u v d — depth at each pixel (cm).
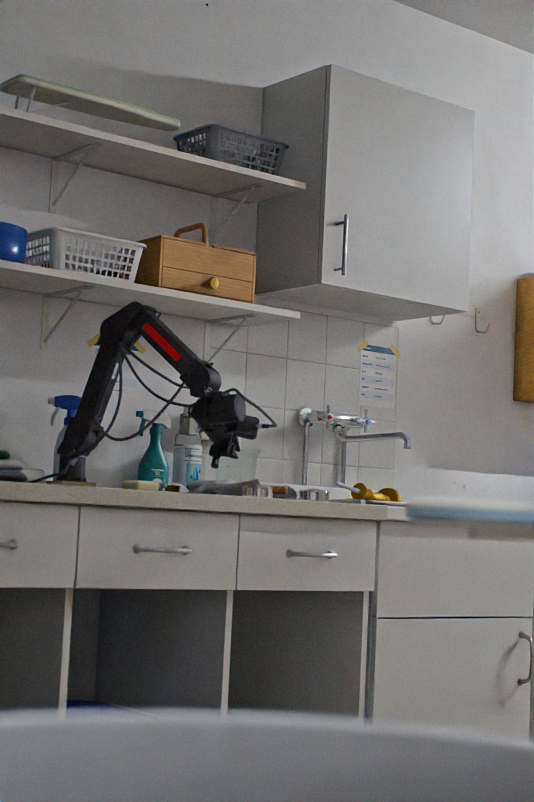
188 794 90.6
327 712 340.3
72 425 311.4
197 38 380.3
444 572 350.4
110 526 287.1
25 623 294.5
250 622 368.2
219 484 335.5
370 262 376.7
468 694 354.0
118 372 313.3
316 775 91.0
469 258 445.9
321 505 320.7
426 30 437.8
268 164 376.1
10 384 339.3
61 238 324.5
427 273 390.5
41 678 286.8
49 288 335.9
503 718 362.0
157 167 353.0
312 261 368.8
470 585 356.2
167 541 296.0
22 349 341.9
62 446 310.9
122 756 89.6
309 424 396.8
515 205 461.2
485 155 452.9
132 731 90.1
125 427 360.0
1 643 302.2
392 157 383.7
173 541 297.0
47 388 345.8
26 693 291.2
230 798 90.9
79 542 282.3
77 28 356.0
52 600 286.3
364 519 329.4
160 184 370.3
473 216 447.9
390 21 427.8
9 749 85.7
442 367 435.8
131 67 366.0
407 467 424.2
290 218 378.2
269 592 363.0
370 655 335.8
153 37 371.0
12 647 298.0
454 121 400.3
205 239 352.1
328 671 341.5
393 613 338.5
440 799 88.3
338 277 369.0
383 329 420.3
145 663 331.4
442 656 348.6
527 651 369.0
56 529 279.0
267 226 386.2
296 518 319.0
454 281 397.4
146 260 346.6
